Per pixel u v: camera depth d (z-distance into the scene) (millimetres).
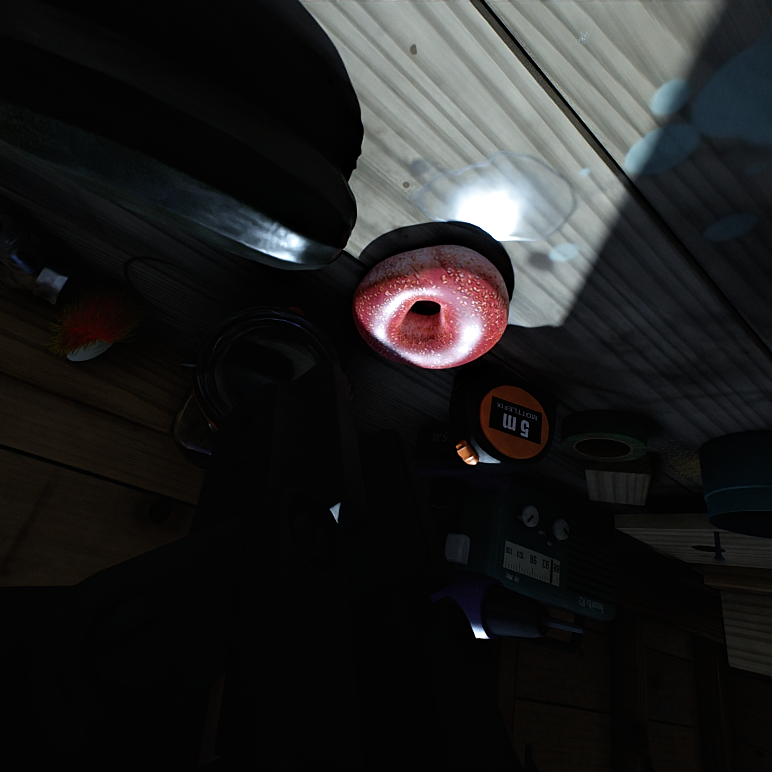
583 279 200
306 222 152
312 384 83
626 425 294
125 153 134
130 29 150
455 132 153
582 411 312
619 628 756
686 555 469
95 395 348
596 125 140
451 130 153
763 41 112
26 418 369
